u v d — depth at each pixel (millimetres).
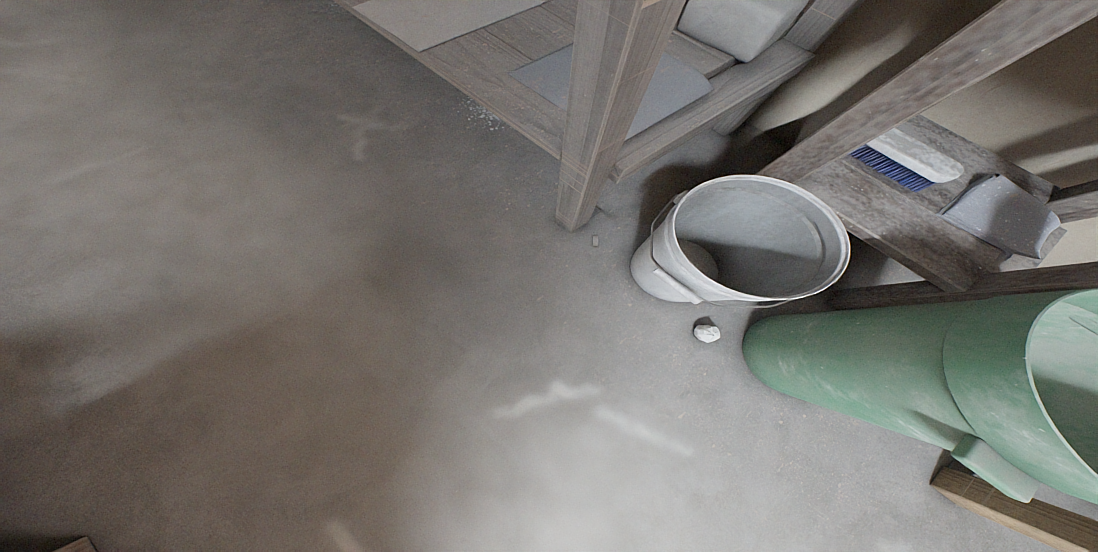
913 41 453
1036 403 204
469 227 595
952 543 454
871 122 310
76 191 584
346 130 661
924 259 394
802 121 641
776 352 452
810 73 567
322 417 473
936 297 414
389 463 456
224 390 480
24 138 618
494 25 436
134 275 534
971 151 461
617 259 586
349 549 420
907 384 282
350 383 491
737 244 520
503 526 437
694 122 417
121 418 461
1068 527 361
